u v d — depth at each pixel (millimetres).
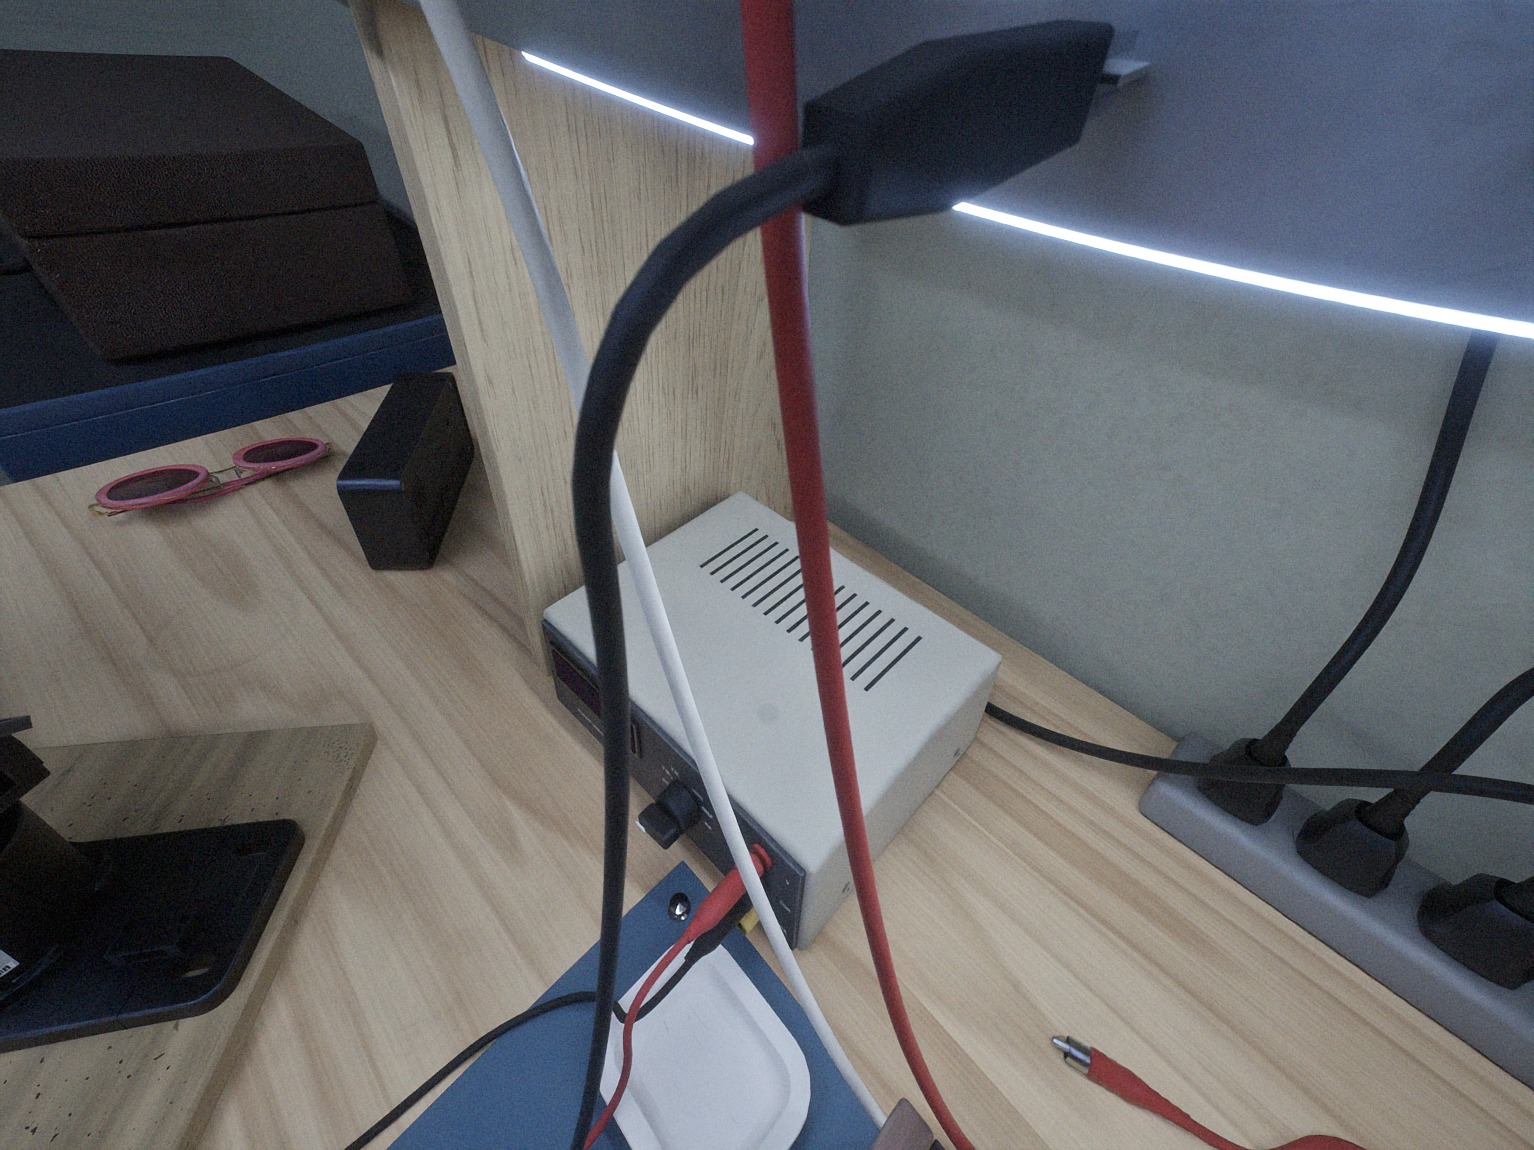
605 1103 321
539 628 455
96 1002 331
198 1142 318
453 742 446
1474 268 83
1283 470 377
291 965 361
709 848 375
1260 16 86
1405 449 344
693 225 59
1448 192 82
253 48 1170
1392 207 85
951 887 390
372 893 383
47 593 531
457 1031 341
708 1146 310
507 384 360
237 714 461
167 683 477
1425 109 81
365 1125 320
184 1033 331
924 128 68
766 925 212
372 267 787
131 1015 328
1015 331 442
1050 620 512
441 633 510
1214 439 391
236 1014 335
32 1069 326
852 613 417
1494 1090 351
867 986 355
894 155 66
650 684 375
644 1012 308
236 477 631
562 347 118
